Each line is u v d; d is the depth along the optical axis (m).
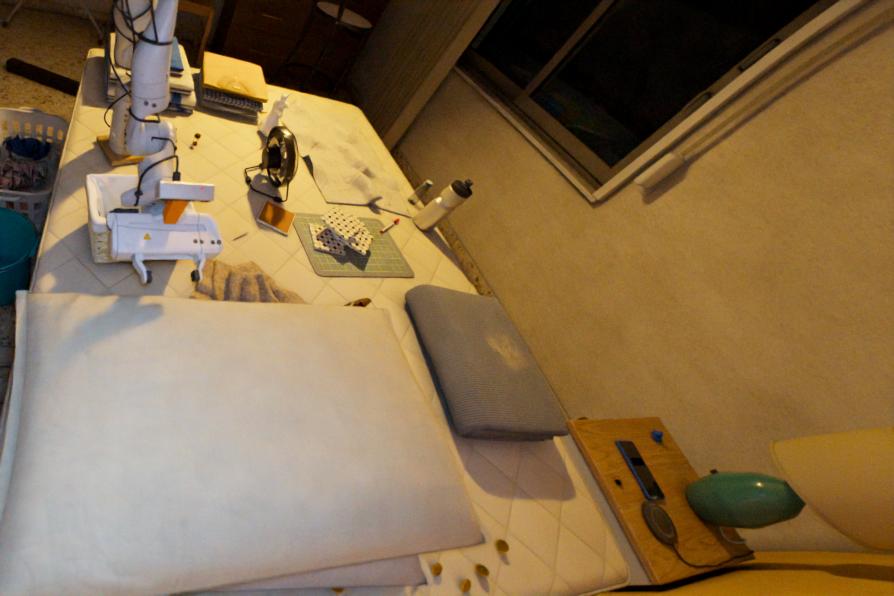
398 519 0.446
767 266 1.035
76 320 0.530
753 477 0.774
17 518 0.383
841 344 0.888
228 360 0.515
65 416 0.444
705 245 1.186
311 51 3.025
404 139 2.740
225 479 0.422
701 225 1.201
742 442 1.043
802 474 0.679
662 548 0.775
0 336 1.312
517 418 0.776
